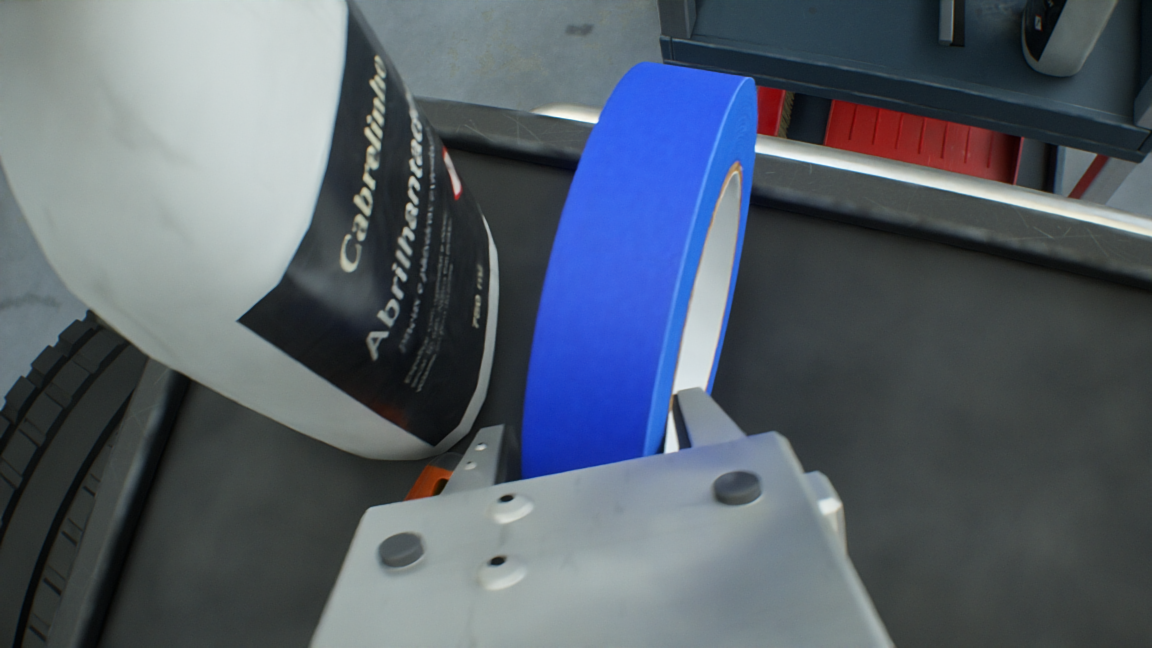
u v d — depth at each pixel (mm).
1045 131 754
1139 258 255
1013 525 250
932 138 1107
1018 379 262
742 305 285
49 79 129
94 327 684
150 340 174
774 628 83
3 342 1519
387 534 117
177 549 293
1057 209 355
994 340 267
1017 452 256
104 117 133
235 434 303
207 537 293
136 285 155
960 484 256
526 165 315
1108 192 808
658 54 1454
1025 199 359
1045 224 264
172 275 153
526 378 290
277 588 283
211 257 153
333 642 96
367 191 188
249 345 175
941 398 265
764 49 787
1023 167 1077
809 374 275
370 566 110
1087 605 238
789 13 835
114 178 139
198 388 311
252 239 155
